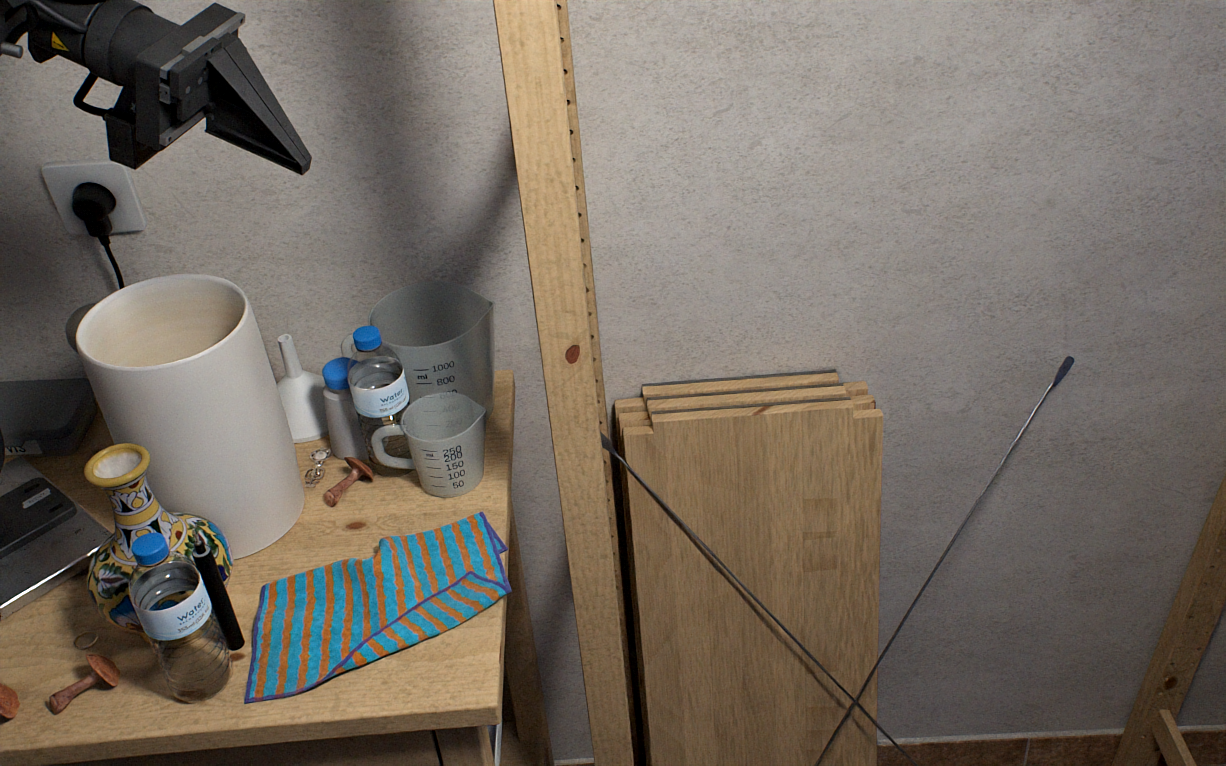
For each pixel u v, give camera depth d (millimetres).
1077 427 1618
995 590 1798
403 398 1326
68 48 946
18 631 1251
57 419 1432
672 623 1641
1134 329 1527
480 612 1222
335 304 1468
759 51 1296
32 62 1284
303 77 1299
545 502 1671
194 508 1247
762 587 1616
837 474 1536
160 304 1272
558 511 1682
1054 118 1354
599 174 1375
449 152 1354
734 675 1684
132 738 1144
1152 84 1336
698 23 1276
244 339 1194
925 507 1697
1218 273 1482
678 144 1356
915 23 1285
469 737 1195
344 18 1263
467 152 1354
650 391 1537
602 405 1514
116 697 1179
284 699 1161
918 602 1810
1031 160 1383
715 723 1724
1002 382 1570
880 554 1749
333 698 1157
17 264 1425
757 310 1492
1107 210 1425
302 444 1436
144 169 1357
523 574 1713
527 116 989
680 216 1410
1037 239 1445
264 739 1153
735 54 1297
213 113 970
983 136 1364
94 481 1108
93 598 1170
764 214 1412
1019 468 1658
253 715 1150
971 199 1410
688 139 1353
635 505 1553
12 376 1518
